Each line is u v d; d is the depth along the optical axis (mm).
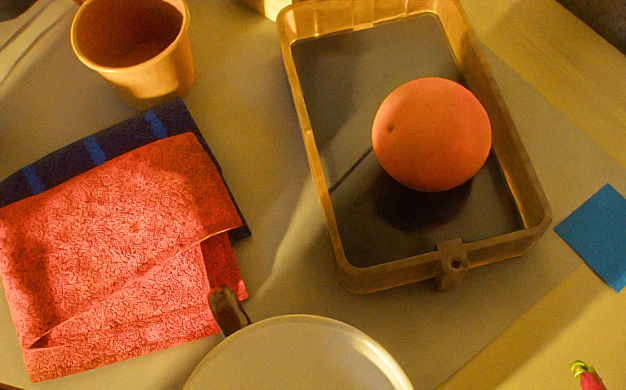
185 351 339
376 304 343
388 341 334
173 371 335
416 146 318
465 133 318
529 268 346
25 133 410
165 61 368
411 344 332
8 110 419
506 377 322
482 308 338
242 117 403
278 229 367
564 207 360
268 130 397
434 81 330
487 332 332
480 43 416
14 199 363
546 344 328
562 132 382
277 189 379
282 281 353
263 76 416
